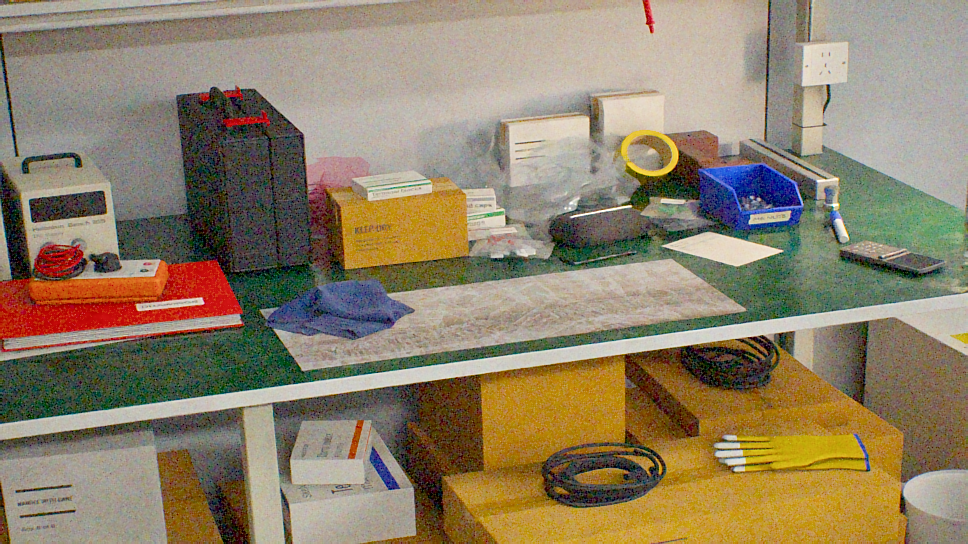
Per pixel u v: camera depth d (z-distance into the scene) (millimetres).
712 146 3302
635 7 3260
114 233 2810
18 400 2345
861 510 2704
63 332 2519
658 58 3311
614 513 2633
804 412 3050
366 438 2971
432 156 3250
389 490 2887
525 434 2971
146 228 3044
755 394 3096
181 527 2859
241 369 2430
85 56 2996
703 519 2618
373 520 2899
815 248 2860
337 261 2854
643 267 2788
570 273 2769
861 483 2708
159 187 3119
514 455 2980
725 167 3073
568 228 2888
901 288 2673
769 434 2884
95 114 3038
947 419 3389
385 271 2802
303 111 3145
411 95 3194
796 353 3544
